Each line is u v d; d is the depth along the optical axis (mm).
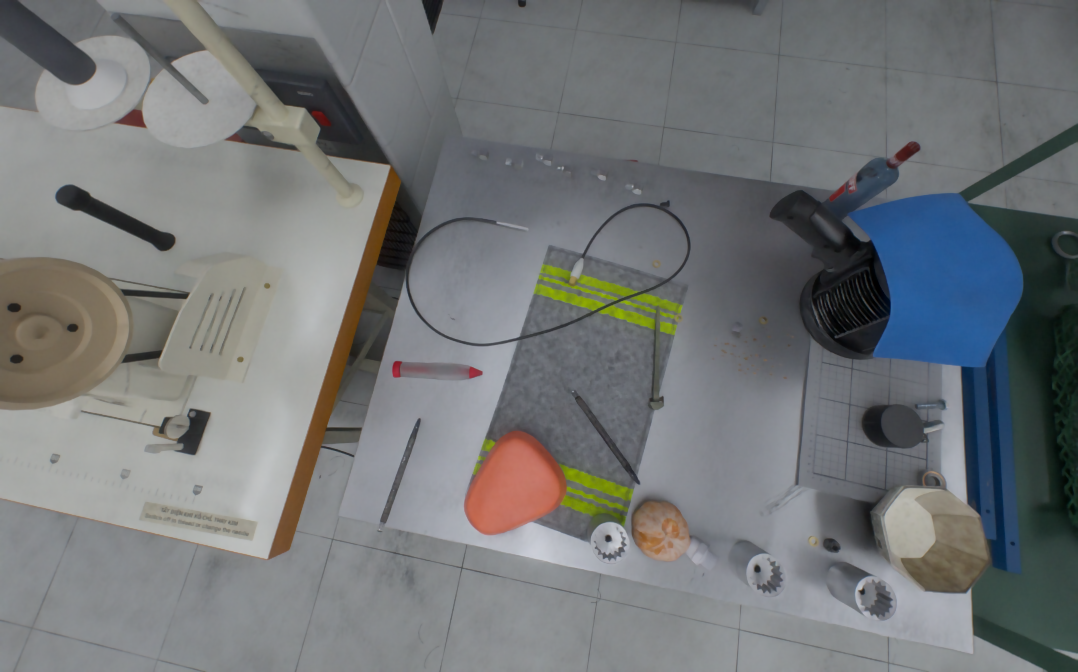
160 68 1610
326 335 540
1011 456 767
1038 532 759
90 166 612
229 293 510
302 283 558
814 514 509
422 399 556
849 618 482
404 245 1065
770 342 561
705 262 591
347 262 564
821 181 1413
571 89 1532
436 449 540
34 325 333
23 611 1166
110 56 456
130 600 1165
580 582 1143
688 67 1541
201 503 494
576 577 1146
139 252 576
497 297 588
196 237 579
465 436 543
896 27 1557
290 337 541
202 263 481
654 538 457
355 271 560
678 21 1593
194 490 498
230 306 515
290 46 521
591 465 526
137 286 562
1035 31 1535
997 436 779
